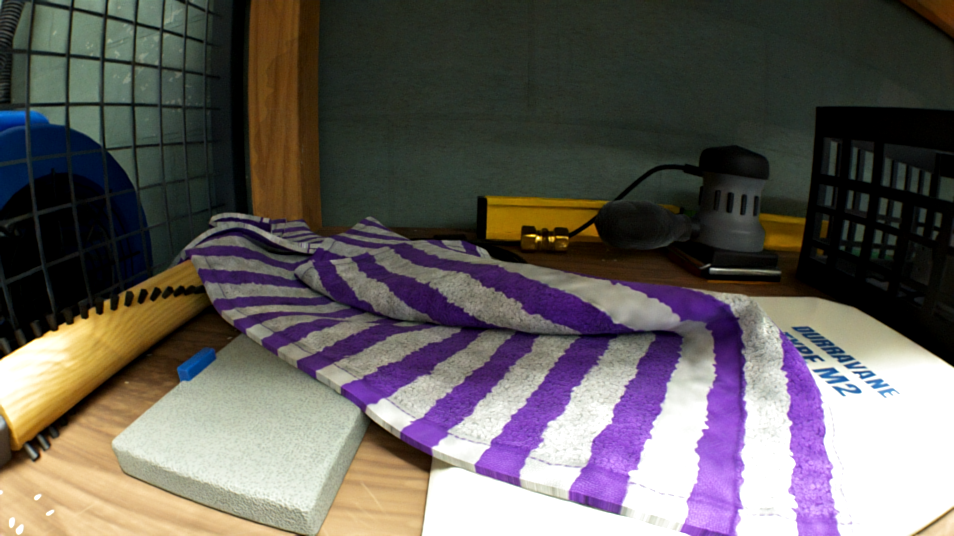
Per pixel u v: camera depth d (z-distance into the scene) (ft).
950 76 1.352
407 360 0.635
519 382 0.551
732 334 0.514
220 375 0.576
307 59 1.633
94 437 0.458
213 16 1.676
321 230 1.891
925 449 0.263
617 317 0.569
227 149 1.878
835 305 0.767
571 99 1.826
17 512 0.281
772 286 1.161
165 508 0.374
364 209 2.058
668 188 1.905
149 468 0.386
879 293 0.826
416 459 0.509
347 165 1.999
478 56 1.802
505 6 1.718
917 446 0.274
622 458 0.372
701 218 1.301
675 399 0.457
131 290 0.680
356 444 0.508
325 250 1.172
